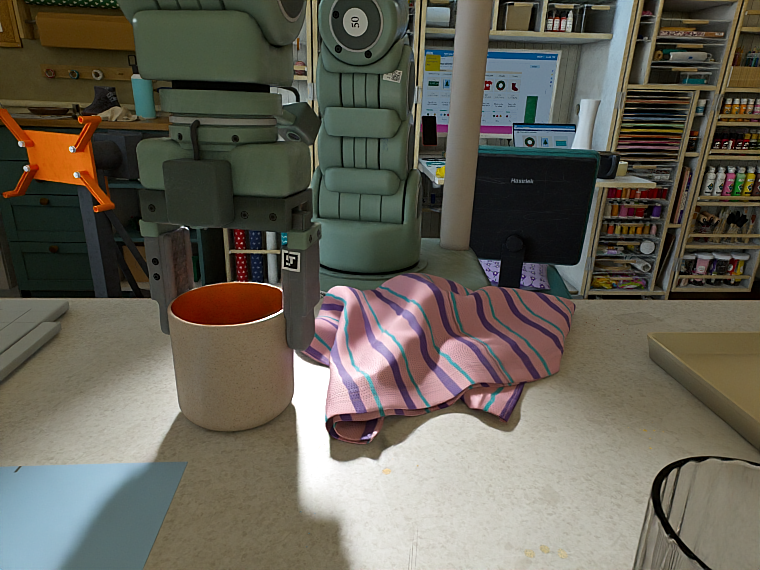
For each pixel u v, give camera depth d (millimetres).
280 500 294
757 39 2491
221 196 294
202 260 2608
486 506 294
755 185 2651
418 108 2393
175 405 377
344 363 418
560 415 379
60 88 2751
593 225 2646
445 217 884
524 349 443
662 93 2688
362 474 315
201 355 322
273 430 353
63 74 2715
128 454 327
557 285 1837
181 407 351
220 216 295
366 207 740
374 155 708
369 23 621
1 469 311
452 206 869
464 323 474
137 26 279
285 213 306
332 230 737
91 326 493
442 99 2712
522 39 2589
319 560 258
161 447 333
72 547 261
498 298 501
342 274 744
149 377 411
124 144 1959
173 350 339
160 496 294
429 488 306
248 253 2691
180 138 299
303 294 331
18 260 2531
